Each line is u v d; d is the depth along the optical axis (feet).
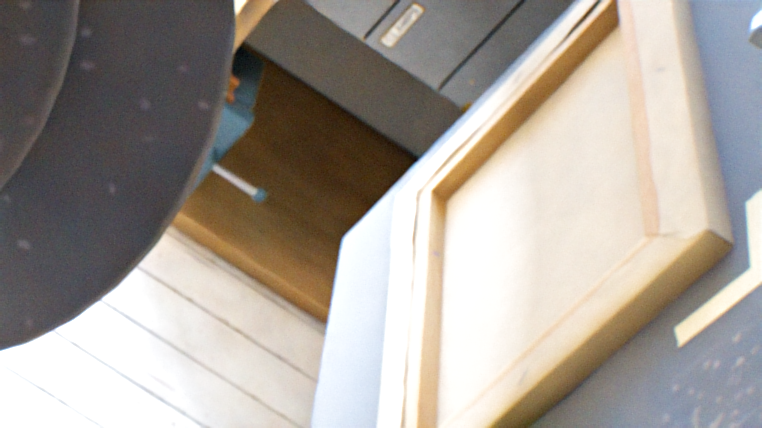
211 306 9.515
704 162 3.422
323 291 9.936
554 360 3.470
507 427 3.560
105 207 0.217
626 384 3.301
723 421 2.948
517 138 4.462
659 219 3.414
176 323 9.275
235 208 10.010
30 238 0.218
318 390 4.737
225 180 10.134
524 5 8.530
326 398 4.650
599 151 3.977
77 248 0.219
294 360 9.586
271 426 9.140
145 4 0.215
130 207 0.217
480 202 4.443
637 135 3.711
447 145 4.712
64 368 8.623
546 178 4.158
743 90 3.539
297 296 9.838
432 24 8.705
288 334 9.704
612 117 4.018
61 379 8.563
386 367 4.224
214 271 9.723
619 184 3.792
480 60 8.755
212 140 0.218
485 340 3.956
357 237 5.157
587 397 3.406
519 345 3.787
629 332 3.379
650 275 3.315
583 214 3.868
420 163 5.027
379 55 11.048
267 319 9.694
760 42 3.246
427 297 4.275
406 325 4.259
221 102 0.217
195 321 9.365
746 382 2.952
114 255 0.219
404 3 8.676
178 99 0.216
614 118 4.005
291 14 11.031
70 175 0.215
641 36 3.964
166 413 8.793
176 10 0.216
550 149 4.234
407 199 4.748
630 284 3.362
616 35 4.264
